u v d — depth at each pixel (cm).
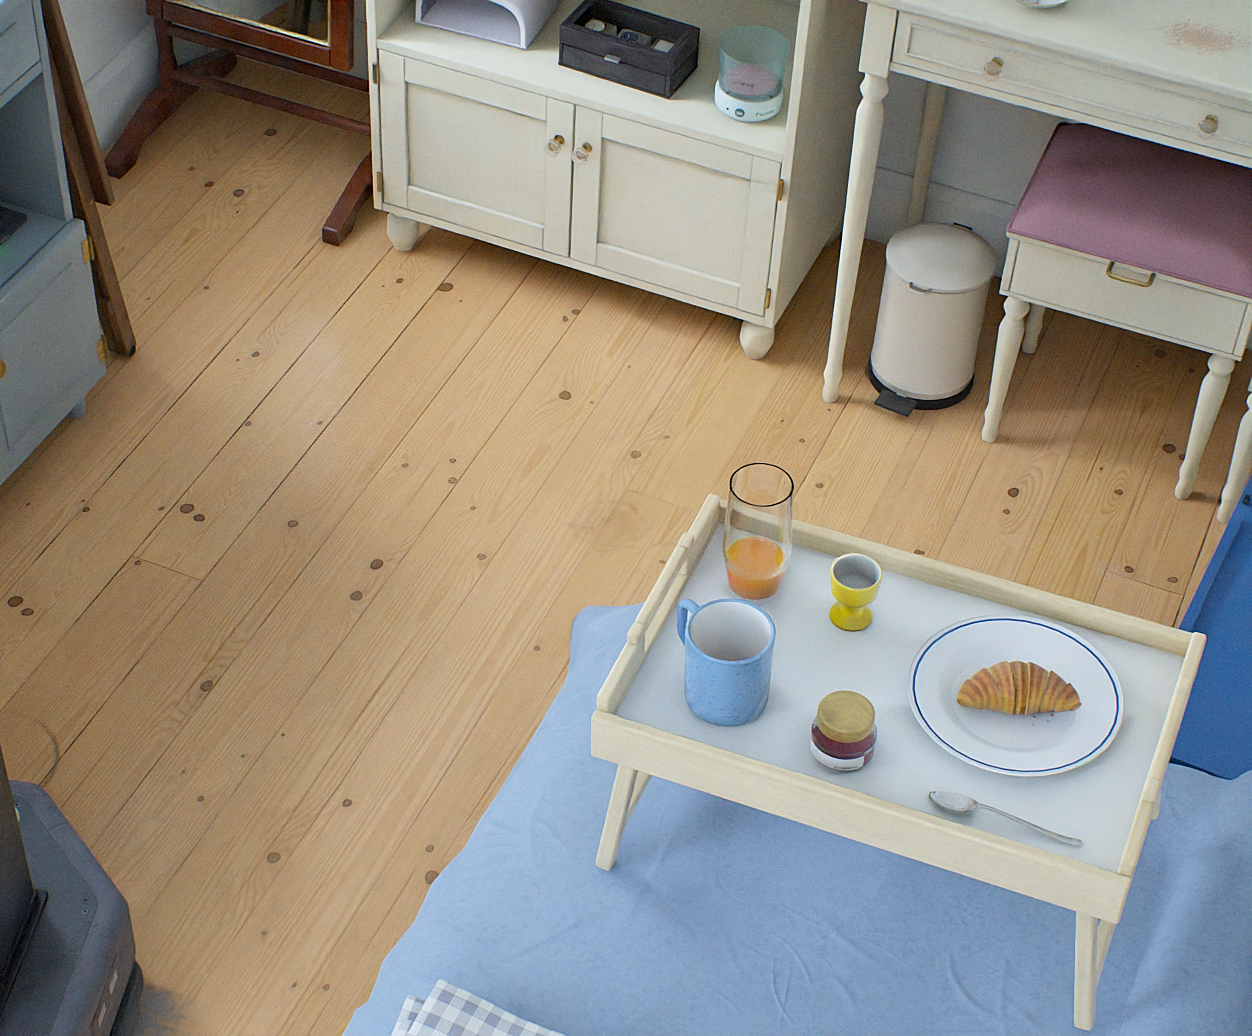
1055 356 377.9
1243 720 280.6
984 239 358.8
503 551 340.0
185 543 338.1
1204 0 314.7
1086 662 218.2
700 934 224.1
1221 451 363.2
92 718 313.6
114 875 295.3
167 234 389.9
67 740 310.7
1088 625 223.1
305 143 410.3
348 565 336.5
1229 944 223.4
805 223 363.4
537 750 245.4
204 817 302.6
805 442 360.2
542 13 361.3
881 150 387.4
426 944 224.6
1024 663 214.2
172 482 347.2
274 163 405.7
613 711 213.9
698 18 368.0
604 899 226.8
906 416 361.7
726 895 227.6
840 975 221.6
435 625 328.8
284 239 390.4
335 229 387.9
